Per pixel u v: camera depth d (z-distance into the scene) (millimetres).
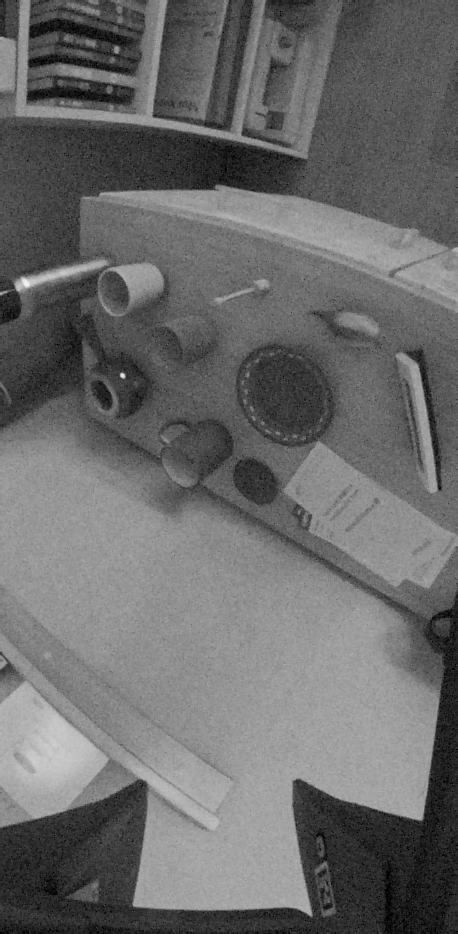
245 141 768
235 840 369
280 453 600
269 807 403
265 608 610
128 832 78
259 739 465
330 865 65
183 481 629
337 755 460
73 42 377
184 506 731
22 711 369
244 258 461
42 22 351
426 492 495
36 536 625
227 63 601
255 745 458
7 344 686
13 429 799
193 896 316
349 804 77
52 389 923
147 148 898
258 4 529
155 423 725
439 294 386
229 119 714
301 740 470
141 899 305
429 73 700
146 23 431
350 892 54
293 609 616
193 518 715
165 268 531
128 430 782
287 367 508
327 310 443
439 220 925
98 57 427
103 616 552
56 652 484
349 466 540
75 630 528
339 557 646
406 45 679
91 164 800
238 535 705
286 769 440
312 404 517
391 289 389
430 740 483
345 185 1006
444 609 575
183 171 1054
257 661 545
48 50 376
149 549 651
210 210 505
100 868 59
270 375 529
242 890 327
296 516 650
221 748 449
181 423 647
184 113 683
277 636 578
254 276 468
